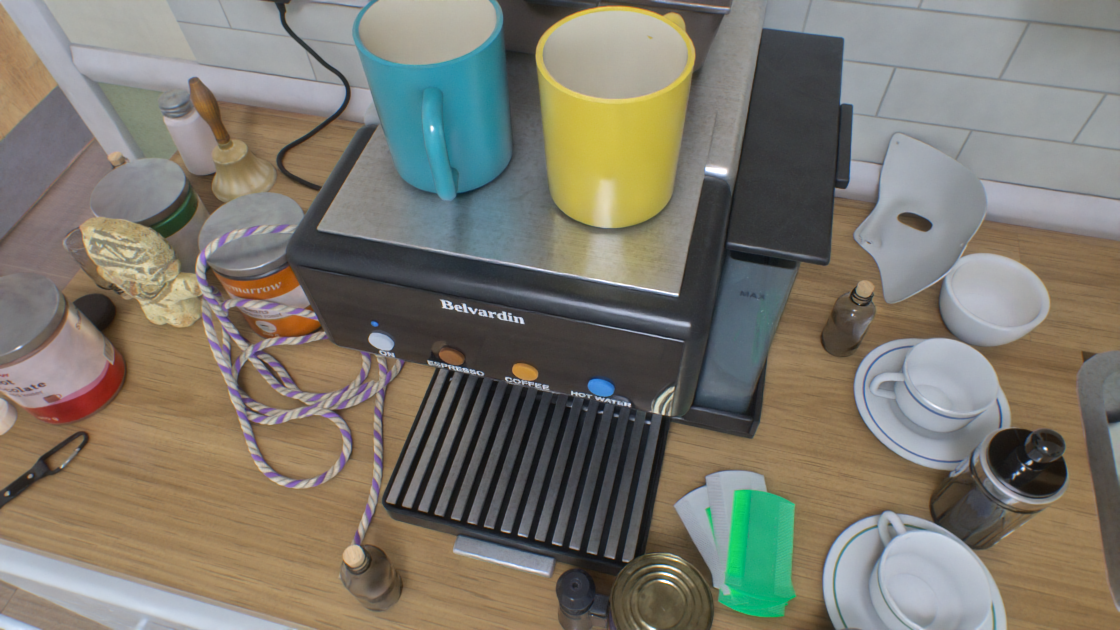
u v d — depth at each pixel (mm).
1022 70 732
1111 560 653
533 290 417
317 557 678
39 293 702
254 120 1040
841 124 577
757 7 570
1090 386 755
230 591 662
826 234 512
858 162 871
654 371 436
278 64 982
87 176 2294
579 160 395
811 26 751
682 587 549
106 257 725
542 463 668
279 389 770
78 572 730
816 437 732
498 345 459
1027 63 725
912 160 830
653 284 412
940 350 726
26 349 672
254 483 722
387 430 751
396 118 412
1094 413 737
